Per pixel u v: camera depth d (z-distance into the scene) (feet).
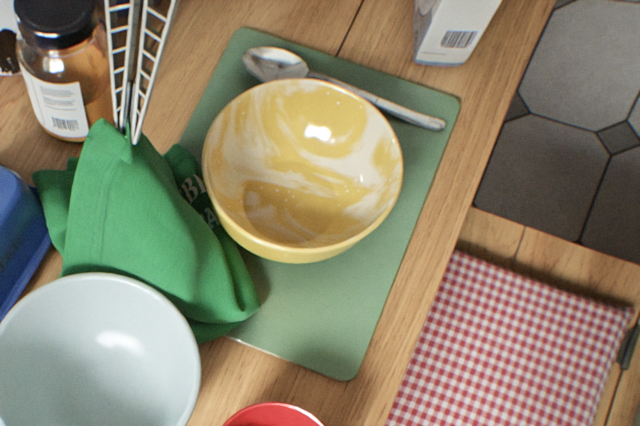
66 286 1.510
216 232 1.662
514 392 2.479
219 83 1.893
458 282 2.621
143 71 1.160
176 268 1.466
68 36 1.520
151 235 1.398
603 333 2.565
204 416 1.633
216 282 1.575
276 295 1.705
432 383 2.498
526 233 2.811
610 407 2.600
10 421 1.426
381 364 1.664
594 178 4.600
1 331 1.461
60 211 1.672
